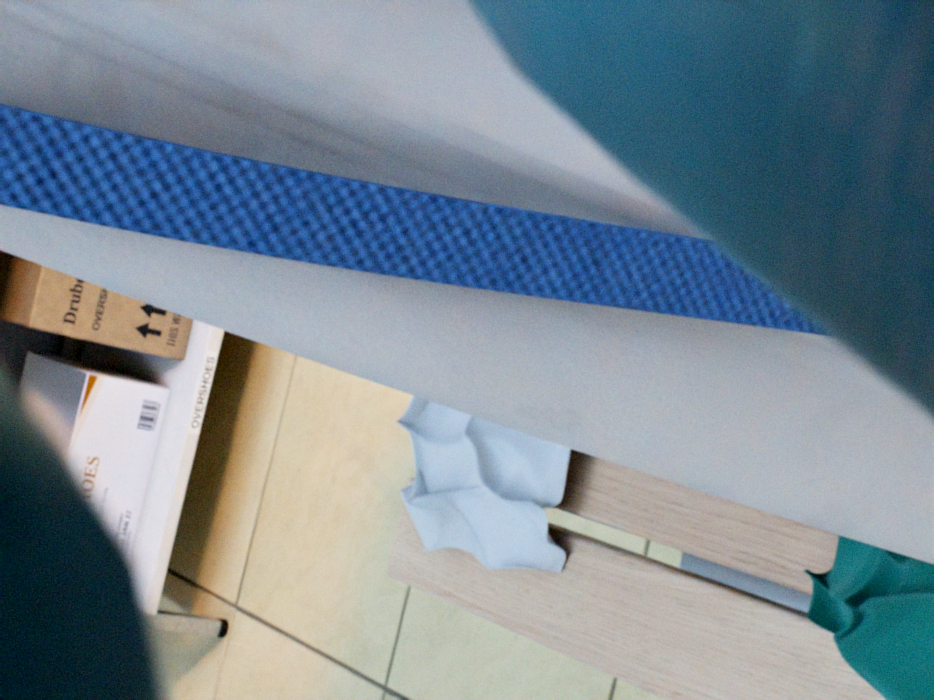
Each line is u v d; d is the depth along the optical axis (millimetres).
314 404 2594
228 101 242
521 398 279
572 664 2033
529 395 279
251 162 233
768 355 302
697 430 297
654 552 1961
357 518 2446
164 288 247
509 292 258
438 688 2225
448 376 271
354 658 2385
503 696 2120
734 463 304
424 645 2265
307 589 2512
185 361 2633
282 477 2626
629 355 285
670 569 1294
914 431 324
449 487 1471
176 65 236
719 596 1245
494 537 1413
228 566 2702
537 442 1388
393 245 246
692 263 271
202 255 246
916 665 1060
